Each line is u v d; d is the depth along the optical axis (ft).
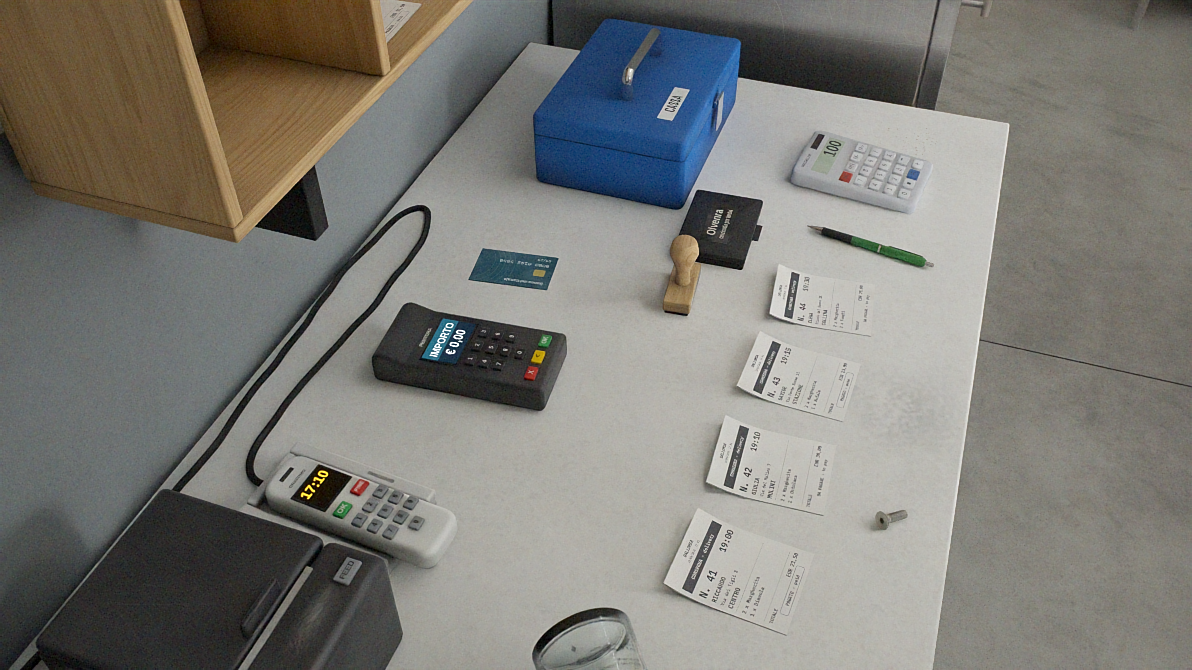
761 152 4.224
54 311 2.525
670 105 3.924
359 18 2.521
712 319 3.510
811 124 4.370
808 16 4.644
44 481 2.623
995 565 6.276
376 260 3.752
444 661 2.611
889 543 2.853
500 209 3.965
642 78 4.072
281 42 2.652
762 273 3.679
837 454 3.081
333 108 2.511
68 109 2.104
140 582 2.382
